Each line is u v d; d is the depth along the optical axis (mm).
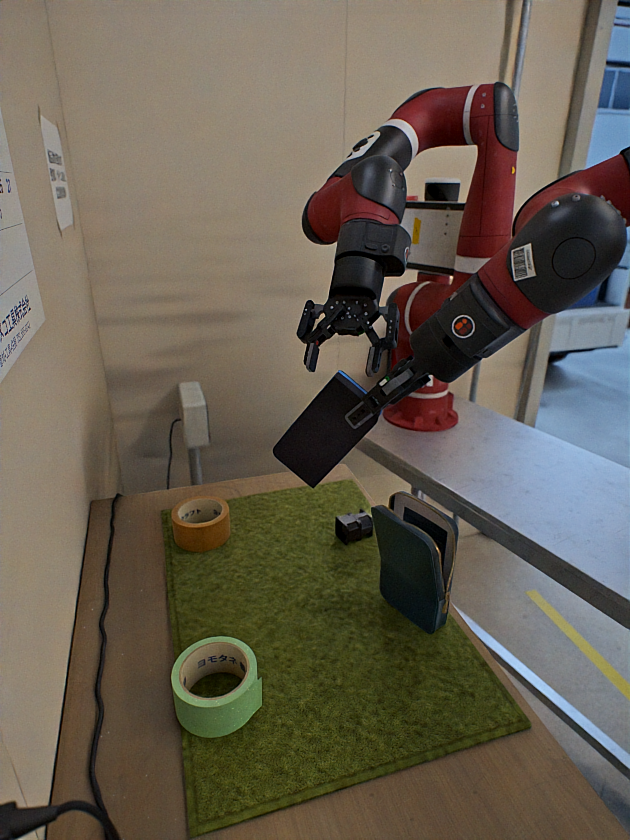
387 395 590
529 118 1765
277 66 1486
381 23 1522
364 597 804
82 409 1098
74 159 1427
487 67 1659
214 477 1935
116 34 1350
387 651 710
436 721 617
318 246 1719
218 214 1590
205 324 1707
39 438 689
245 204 1602
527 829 517
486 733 604
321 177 1638
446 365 579
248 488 1102
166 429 1807
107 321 1613
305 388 1905
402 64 1582
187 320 1685
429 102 1024
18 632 508
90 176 1453
